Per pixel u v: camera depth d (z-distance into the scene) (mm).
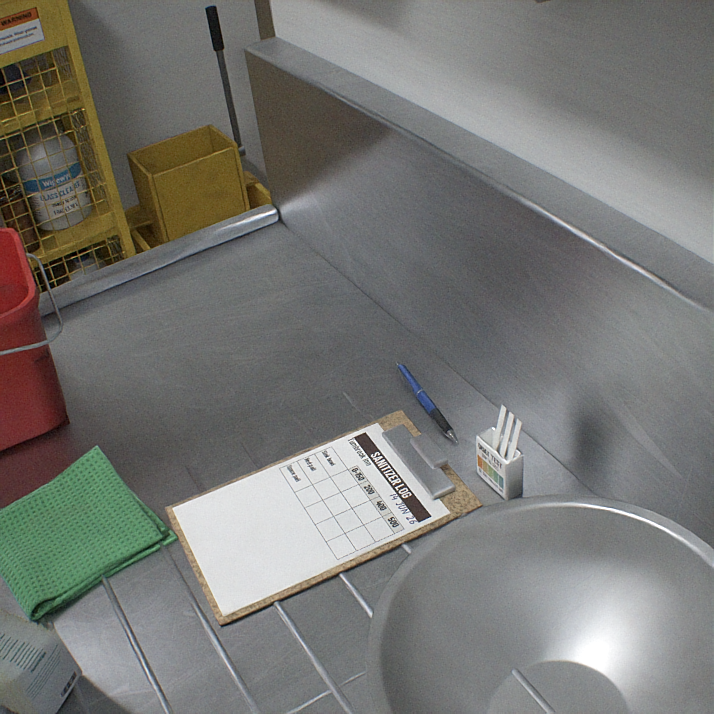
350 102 908
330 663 681
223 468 866
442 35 803
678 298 591
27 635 654
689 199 616
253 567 759
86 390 988
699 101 568
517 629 660
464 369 923
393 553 761
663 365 633
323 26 1004
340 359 979
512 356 824
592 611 653
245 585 745
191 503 827
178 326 1065
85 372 1014
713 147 574
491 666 649
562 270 699
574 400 759
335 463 849
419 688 598
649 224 665
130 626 727
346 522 789
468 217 793
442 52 816
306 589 741
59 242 2115
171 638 714
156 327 1068
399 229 924
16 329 841
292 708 653
